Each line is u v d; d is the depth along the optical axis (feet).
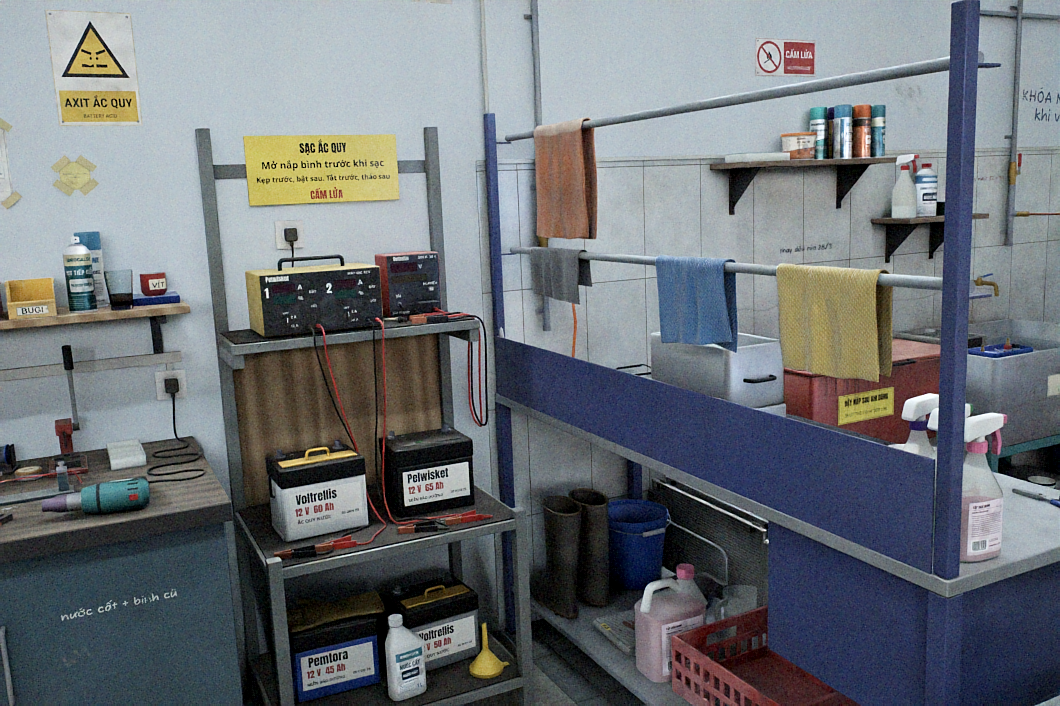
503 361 9.901
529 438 10.528
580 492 10.043
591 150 8.375
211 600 7.004
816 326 5.909
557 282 9.000
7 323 7.290
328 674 8.518
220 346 8.648
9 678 6.331
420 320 8.822
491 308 10.106
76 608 6.582
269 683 8.823
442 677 8.798
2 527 6.489
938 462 4.964
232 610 7.086
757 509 6.349
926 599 5.202
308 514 8.185
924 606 5.220
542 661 9.936
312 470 8.146
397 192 9.444
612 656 8.795
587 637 9.191
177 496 7.020
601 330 10.773
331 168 9.113
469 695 8.511
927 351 10.970
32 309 7.441
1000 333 13.817
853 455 5.492
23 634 6.449
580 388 8.428
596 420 8.227
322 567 7.718
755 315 11.774
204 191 8.527
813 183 11.922
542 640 10.411
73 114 8.084
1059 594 5.663
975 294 4.878
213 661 7.070
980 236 13.464
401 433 9.774
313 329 8.222
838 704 7.780
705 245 11.283
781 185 11.692
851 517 5.562
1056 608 5.668
